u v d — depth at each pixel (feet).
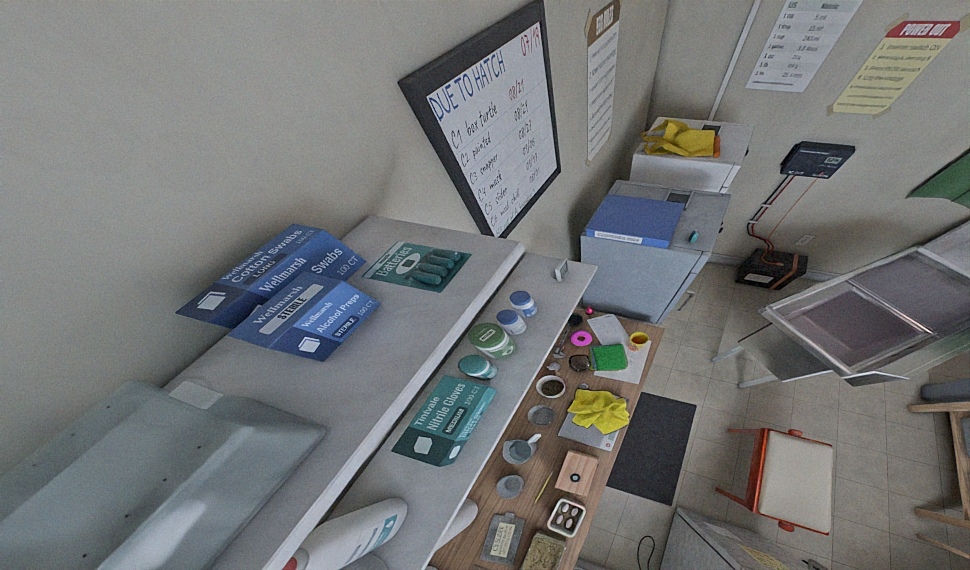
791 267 6.951
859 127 4.468
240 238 0.935
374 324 0.965
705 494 5.536
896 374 3.046
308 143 0.994
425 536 1.720
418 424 1.861
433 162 1.483
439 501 1.809
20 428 0.711
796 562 3.918
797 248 7.080
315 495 0.715
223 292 0.815
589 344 4.158
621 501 5.549
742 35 3.851
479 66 1.452
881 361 3.545
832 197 5.632
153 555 0.669
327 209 1.129
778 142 4.979
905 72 3.778
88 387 0.780
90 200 0.674
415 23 1.146
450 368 2.265
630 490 5.625
